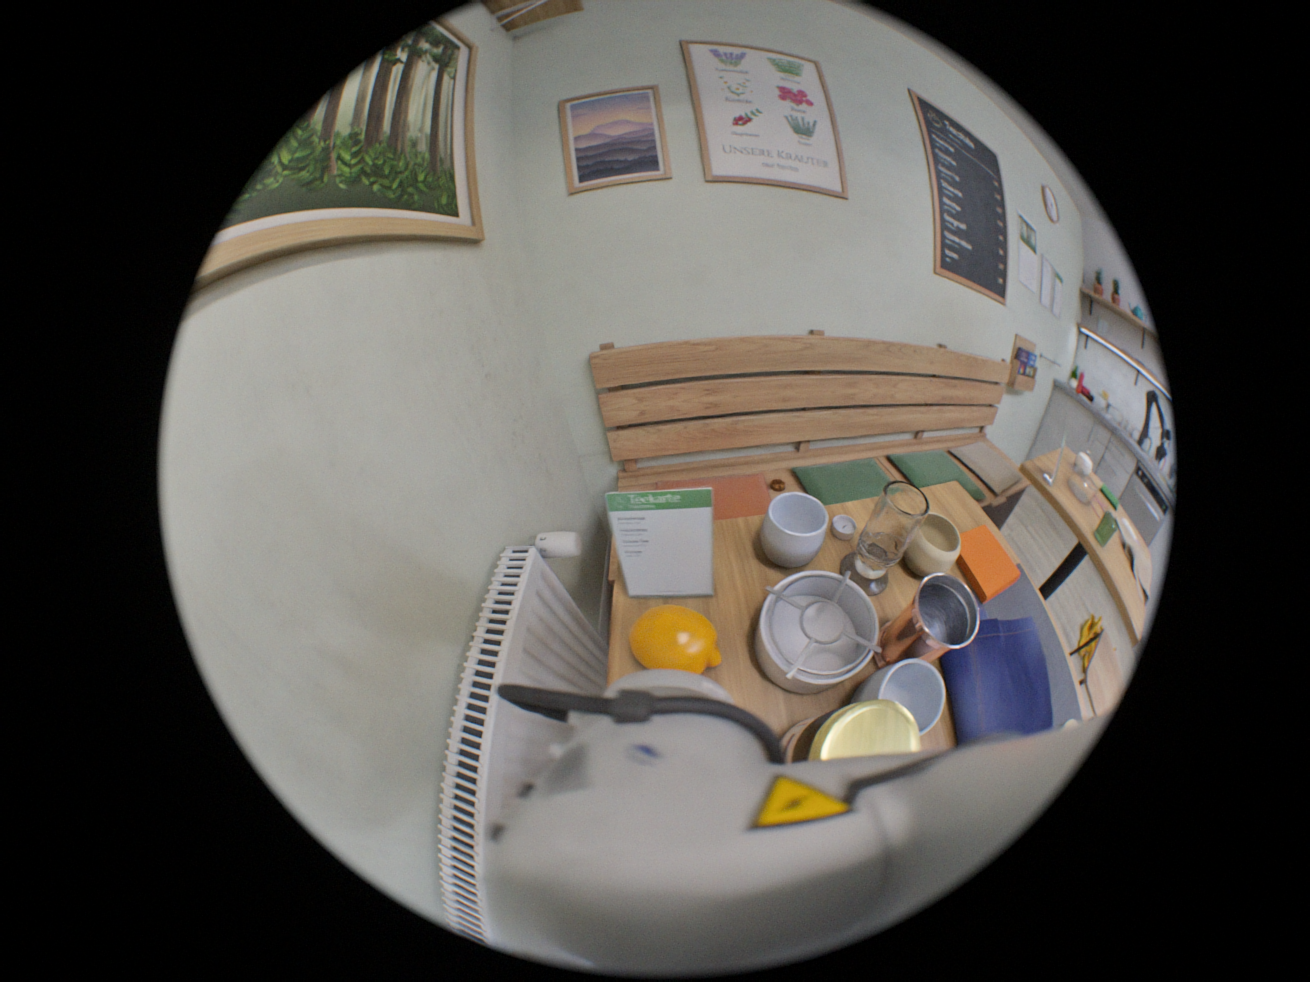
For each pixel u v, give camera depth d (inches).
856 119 11.25
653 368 31.04
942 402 33.63
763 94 11.46
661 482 37.18
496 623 12.89
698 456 40.61
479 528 16.31
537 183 18.51
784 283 26.85
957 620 6.74
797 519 14.96
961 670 6.20
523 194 19.05
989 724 3.47
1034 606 6.36
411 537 10.38
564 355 31.13
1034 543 30.25
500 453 19.98
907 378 31.57
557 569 27.57
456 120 5.88
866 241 22.46
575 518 35.31
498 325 19.58
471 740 7.43
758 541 15.62
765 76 9.33
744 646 10.98
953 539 10.84
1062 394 26.11
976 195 11.78
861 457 38.51
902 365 30.43
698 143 16.90
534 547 17.09
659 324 29.75
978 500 26.80
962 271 21.36
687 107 13.69
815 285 26.72
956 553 9.56
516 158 15.92
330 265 4.09
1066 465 13.03
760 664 9.91
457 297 13.91
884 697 7.21
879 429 36.70
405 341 10.07
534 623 14.84
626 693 2.83
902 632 7.58
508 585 14.98
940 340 29.09
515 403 22.76
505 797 6.22
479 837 3.20
